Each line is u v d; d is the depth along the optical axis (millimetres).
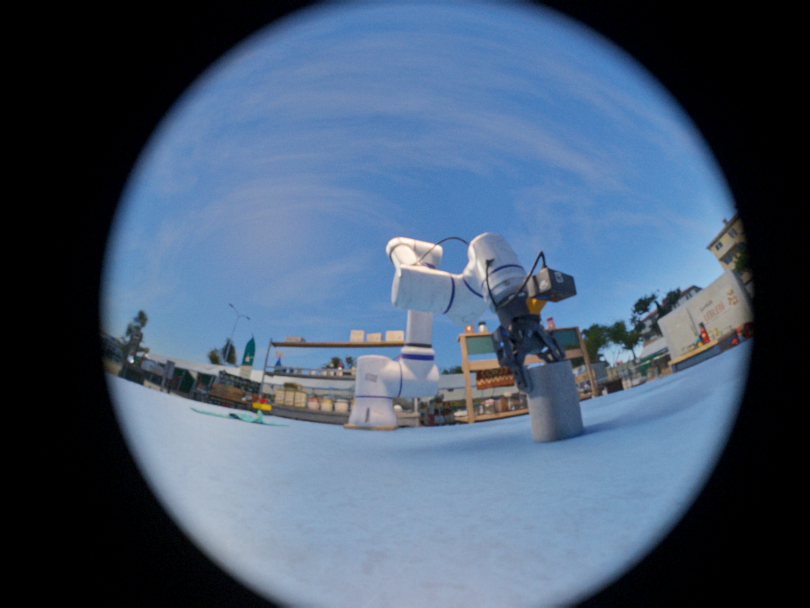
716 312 1788
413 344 873
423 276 433
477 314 495
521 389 257
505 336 289
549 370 237
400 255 675
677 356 2897
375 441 374
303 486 96
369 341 1748
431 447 297
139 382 1511
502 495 88
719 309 1702
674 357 3001
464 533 55
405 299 426
